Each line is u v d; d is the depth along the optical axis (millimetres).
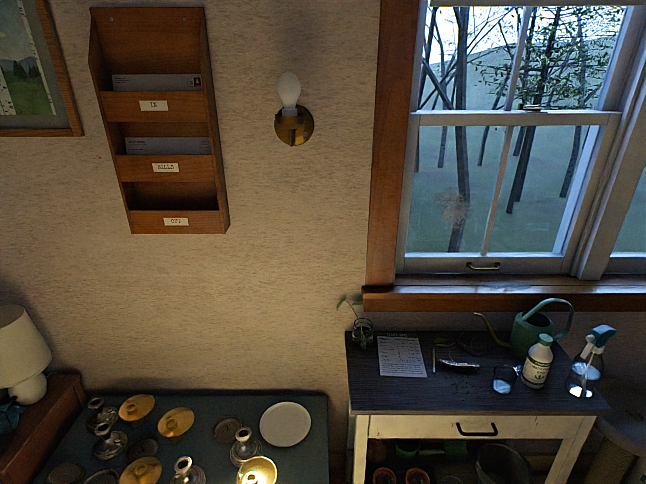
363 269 1229
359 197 1118
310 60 956
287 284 1256
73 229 1171
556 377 1114
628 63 1058
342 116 1016
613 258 1290
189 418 1260
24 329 1174
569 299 1257
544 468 1651
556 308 1274
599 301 1260
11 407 1246
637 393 1336
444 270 1315
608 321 1316
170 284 1259
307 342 1367
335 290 1266
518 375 1122
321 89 986
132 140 1034
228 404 1391
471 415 1019
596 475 1378
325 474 1154
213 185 1095
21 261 1223
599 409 1011
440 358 1187
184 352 1391
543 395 1054
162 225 1086
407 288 1235
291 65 961
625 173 1112
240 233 1173
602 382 1364
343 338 1357
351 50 945
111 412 1329
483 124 1095
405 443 1504
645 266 1303
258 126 1029
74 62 961
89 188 1111
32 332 1205
